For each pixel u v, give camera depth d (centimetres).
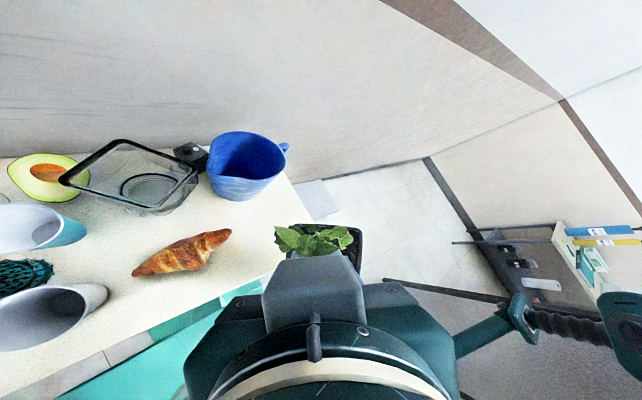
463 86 58.4
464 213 224.9
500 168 184.6
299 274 7.0
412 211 191.0
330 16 23.7
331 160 95.3
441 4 27.2
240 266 37.8
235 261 37.7
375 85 42.1
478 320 81.2
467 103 76.4
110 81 22.7
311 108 42.7
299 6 21.4
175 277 32.6
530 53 51.3
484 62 47.9
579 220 160.4
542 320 24.3
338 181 157.7
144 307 29.7
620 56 81.8
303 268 7.6
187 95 28.3
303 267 7.7
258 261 39.7
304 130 52.4
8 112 22.4
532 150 164.1
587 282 138.4
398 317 6.5
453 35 34.4
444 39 34.7
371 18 25.8
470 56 43.1
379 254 151.2
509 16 34.3
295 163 80.2
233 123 38.7
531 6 33.6
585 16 42.4
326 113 47.2
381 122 65.8
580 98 136.4
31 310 23.0
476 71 51.4
